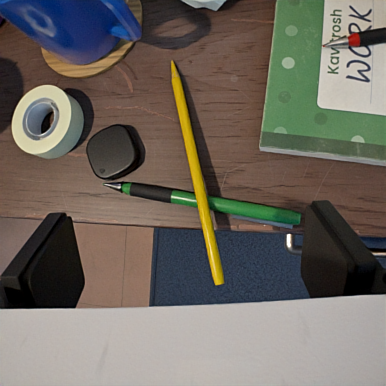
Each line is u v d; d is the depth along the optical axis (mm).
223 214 245
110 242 1076
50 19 215
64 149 271
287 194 237
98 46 261
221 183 248
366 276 85
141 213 258
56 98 265
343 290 89
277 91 235
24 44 304
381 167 225
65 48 251
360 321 50
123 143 258
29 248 97
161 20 275
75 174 274
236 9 262
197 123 257
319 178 234
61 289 108
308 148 226
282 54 237
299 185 236
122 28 244
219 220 245
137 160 259
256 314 53
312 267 115
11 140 293
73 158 277
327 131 224
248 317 53
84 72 280
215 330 50
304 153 230
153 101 267
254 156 245
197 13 269
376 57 223
